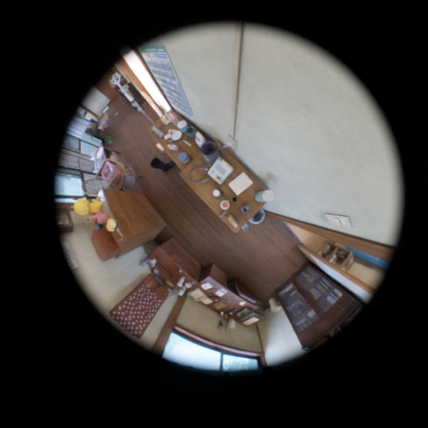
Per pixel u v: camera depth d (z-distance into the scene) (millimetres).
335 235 379
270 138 363
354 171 160
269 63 121
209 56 168
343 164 181
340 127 129
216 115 502
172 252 1294
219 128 619
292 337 645
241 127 444
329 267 813
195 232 1603
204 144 667
